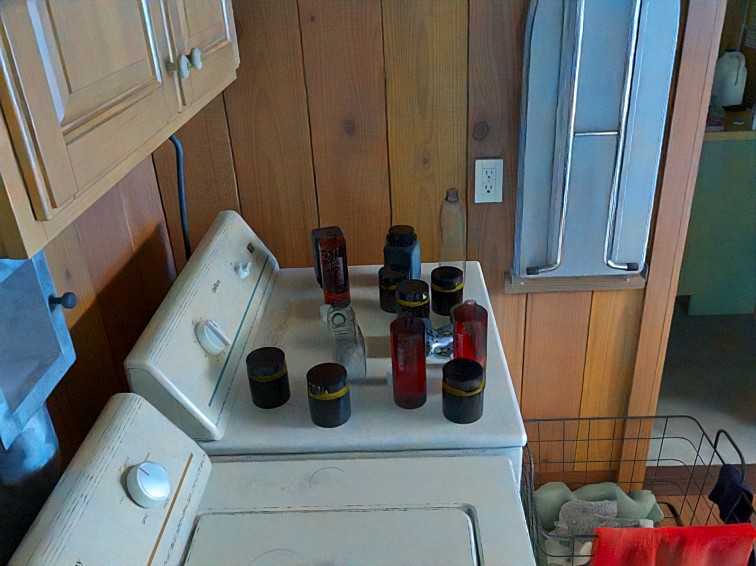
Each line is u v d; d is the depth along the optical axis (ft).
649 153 5.337
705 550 5.394
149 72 2.904
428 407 3.994
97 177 2.352
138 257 5.266
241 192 5.763
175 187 5.755
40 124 1.957
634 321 6.273
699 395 8.682
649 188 5.471
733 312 10.417
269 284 5.411
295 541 3.130
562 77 5.058
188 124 5.500
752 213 9.659
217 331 4.141
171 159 5.641
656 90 5.110
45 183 2.001
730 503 5.792
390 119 5.445
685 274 10.131
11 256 1.986
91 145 2.277
